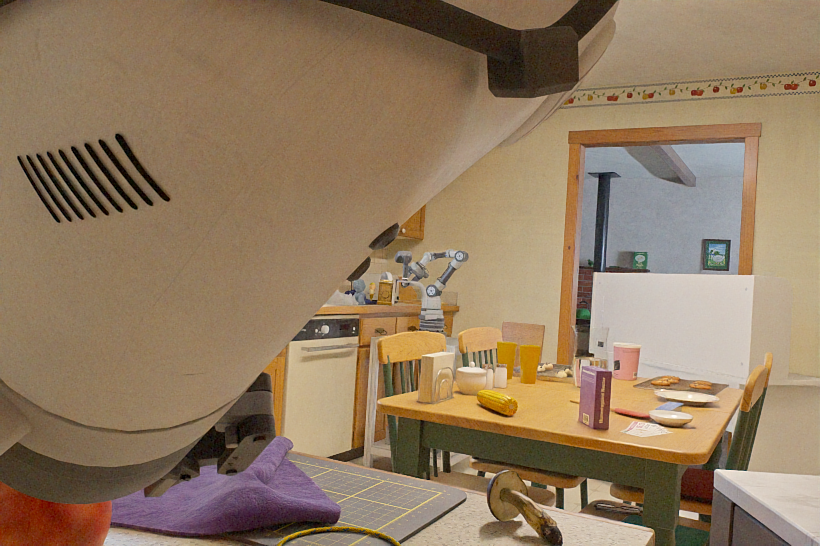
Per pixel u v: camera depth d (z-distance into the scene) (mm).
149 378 128
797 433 3090
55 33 76
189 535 425
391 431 2064
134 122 78
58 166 86
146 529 429
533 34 99
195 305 106
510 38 98
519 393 2161
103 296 105
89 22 75
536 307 4752
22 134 86
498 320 4881
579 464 1662
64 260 101
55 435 154
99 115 78
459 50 102
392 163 91
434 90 95
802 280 3987
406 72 92
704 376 3209
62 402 140
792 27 3414
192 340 116
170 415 149
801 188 4009
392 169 92
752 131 4130
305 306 121
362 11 87
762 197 4106
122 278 100
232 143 80
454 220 5078
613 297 3917
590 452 1650
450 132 100
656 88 4425
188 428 163
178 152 80
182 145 79
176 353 120
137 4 76
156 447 167
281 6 84
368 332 4019
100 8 75
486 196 4964
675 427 1755
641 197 8882
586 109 4640
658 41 3734
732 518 553
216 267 97
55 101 79
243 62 79
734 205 8350
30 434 157
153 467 188
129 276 99
